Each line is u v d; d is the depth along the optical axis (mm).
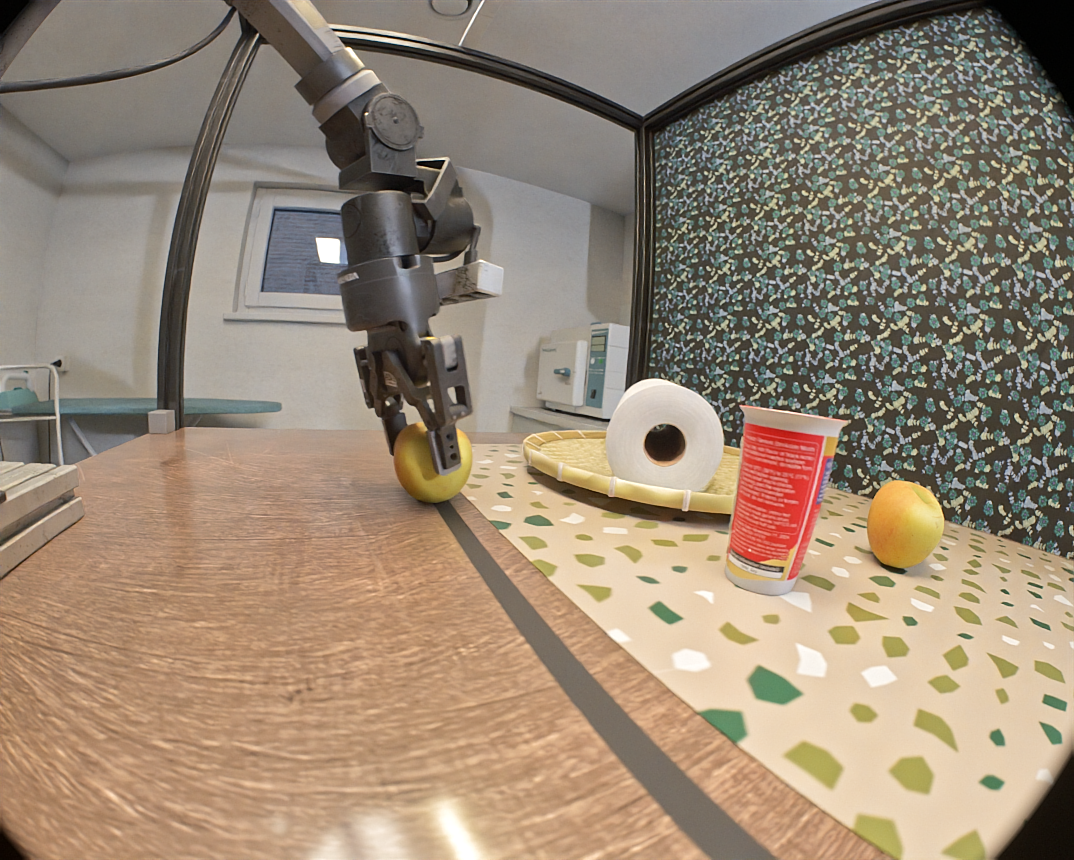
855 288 433
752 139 552
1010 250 186
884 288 387
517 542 266
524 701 121
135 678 83
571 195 1808
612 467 403
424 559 230
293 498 304
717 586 208
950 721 61
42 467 151
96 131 675
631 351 896
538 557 244
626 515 337
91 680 70
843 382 469
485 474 449
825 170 432
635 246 863
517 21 672
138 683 82
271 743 82
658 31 634
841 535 283
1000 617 103
